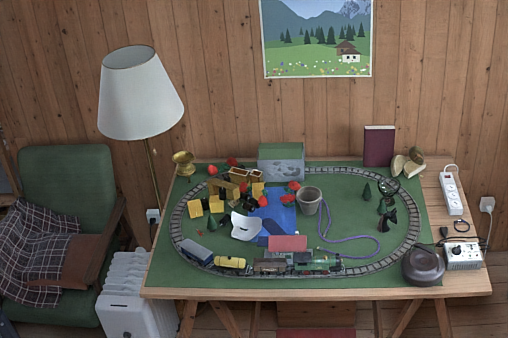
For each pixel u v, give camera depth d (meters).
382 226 2.406
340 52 2.535
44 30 2.552
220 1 2.426
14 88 2.762
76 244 2.807
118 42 2.577
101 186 2.889
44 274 2.679
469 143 2.778
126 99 2.180
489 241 3.180
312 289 2.202
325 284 2.214
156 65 2.214
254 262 2.279
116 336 2.434
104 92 2.213
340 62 2.566
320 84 2.646
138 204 3.186
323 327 2.920
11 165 3.123
